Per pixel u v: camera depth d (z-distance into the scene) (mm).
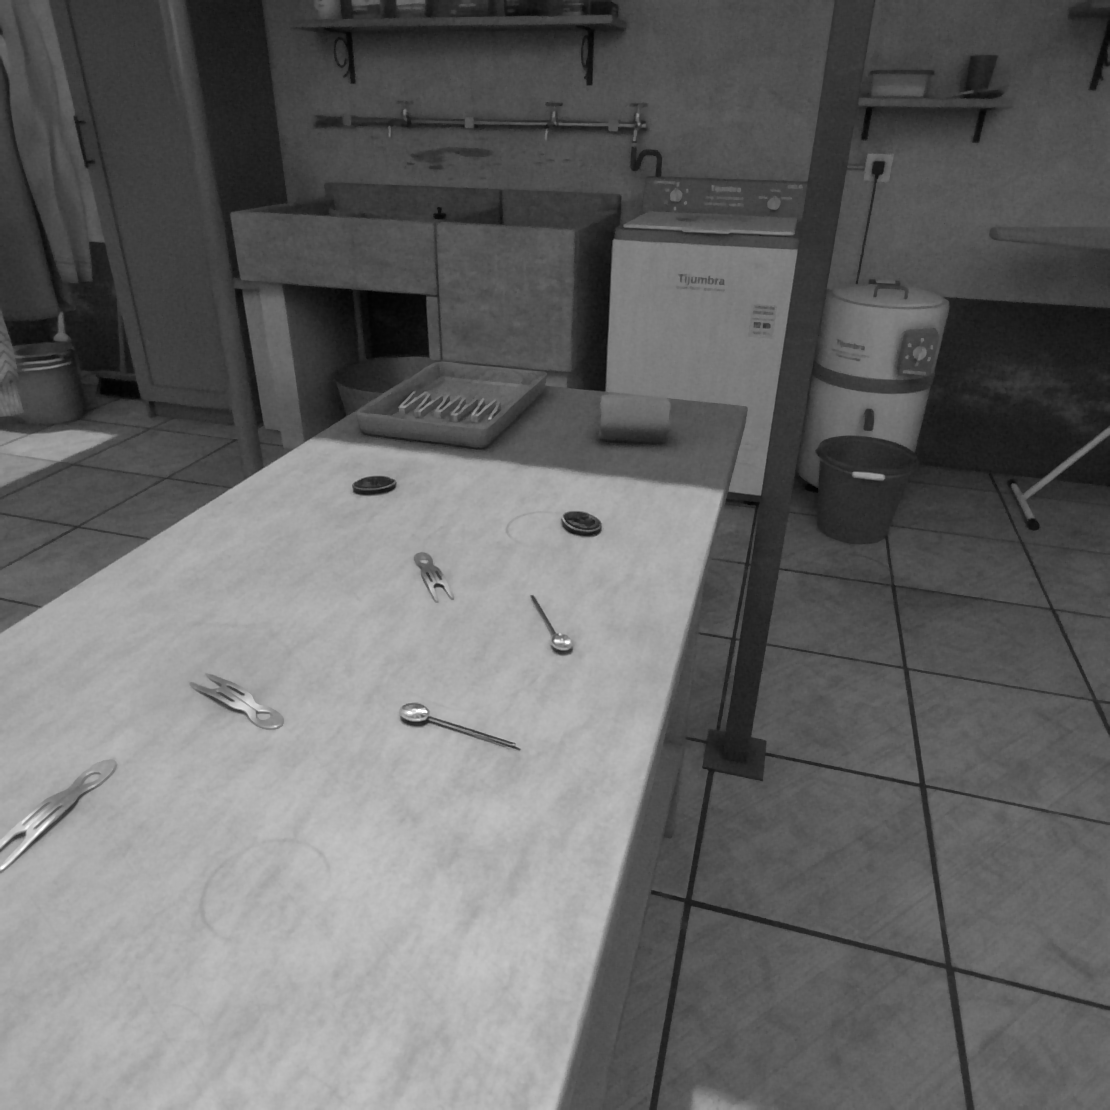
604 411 1002
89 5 2725
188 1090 344
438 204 3122
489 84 2939
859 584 2309
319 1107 339
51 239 1209
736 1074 1125
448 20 2693
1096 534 2607
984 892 1393
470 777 508
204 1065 353
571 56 2824
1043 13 2418
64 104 3449
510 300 2579
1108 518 2714
